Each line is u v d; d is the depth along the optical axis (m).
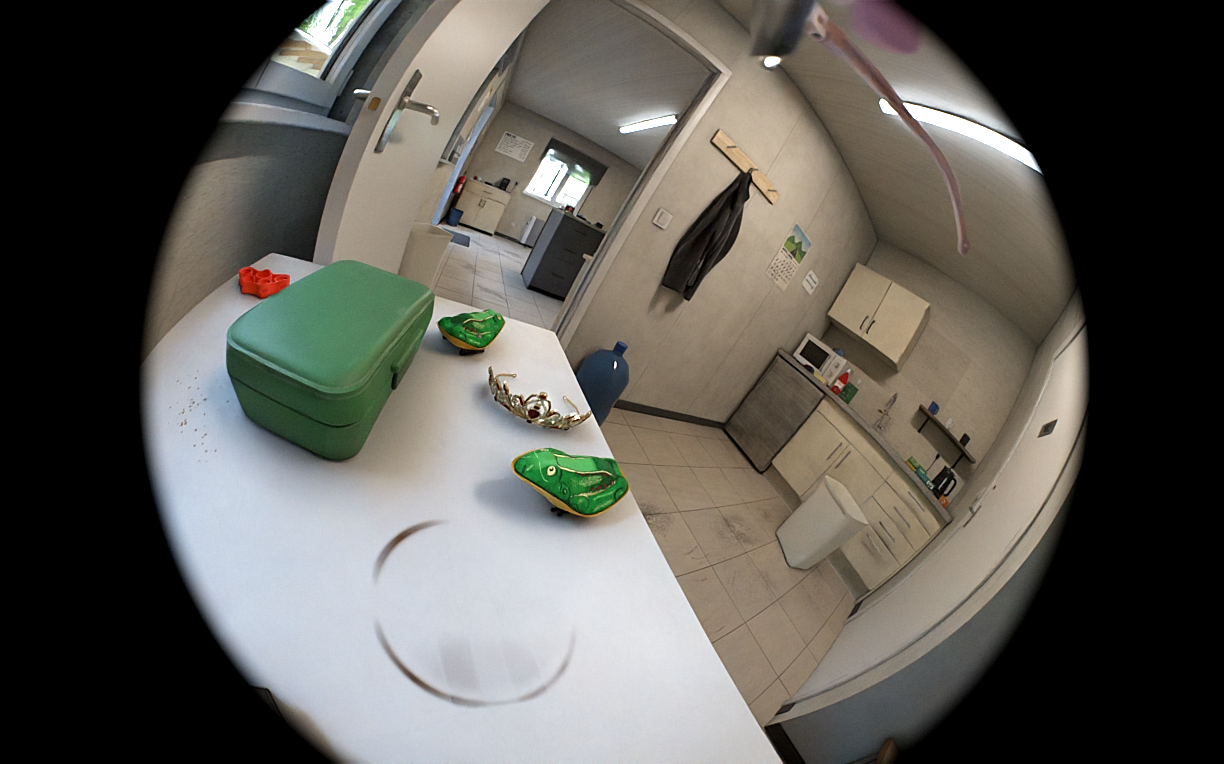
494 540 0.188
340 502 0.137
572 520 0.240
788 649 0.908
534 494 0.243
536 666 0.124
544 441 0.306
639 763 0.079
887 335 1.827
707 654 0.172
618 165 5.299
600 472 0.244
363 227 0.420
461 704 0.083
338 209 0.288
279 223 0.353
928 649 0.282
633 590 0.205
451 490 0.202
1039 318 0.544
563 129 4.505
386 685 0.069
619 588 0.202
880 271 2.114
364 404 0.154
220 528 0.053
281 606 0.060
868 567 1.372
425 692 0.078
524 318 2.570
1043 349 0.537
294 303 0.142
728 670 0.761
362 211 0.375
